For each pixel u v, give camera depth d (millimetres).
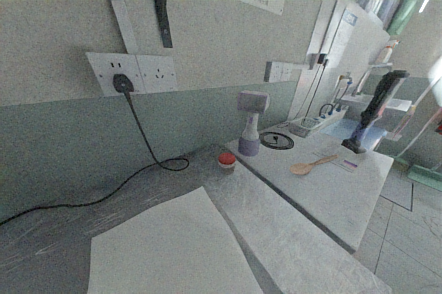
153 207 331
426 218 1157
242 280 225
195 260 246
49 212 325
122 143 395
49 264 235
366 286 232
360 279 239
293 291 224
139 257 247
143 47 327
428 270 859
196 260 246
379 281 238
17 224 300
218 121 577
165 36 339
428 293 770
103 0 262
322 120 979
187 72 413
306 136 714
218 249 261
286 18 545
